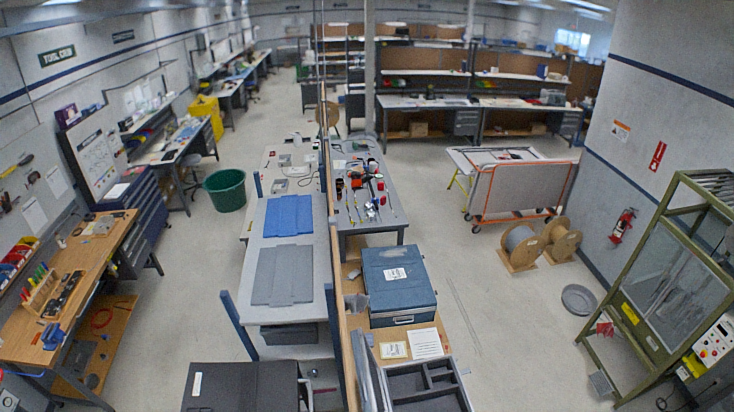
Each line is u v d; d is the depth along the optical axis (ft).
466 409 5.173
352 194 9.891
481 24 43.373
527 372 7.827
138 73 12.538
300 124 23.034
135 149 12.298
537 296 10.091
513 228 11.229
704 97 5.700
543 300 9.929
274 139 20.839
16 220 5.802
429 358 6.042
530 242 10.552
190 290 10.228
